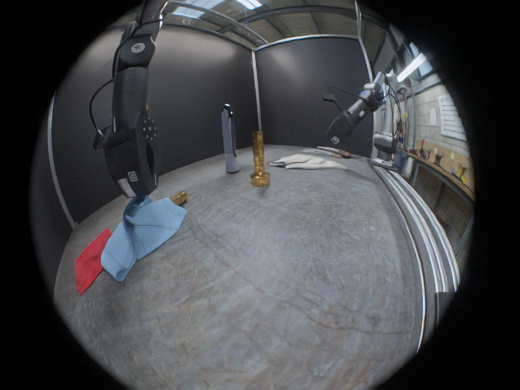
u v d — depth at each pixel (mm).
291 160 473
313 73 633
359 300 76
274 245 167
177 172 588
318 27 1160
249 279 127
